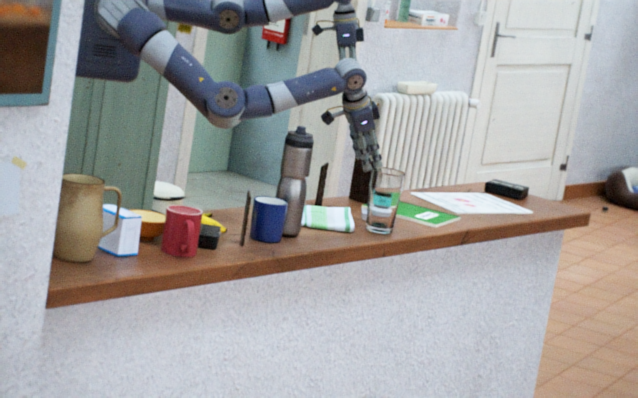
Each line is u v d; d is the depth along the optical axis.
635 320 7.768
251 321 3.907
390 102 8.575
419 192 4.835
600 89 10.457
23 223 3.193
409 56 8.799
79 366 3.496
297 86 3.949
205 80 3.918
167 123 7.495
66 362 3.463
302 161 3.995
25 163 3.155
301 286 4.023
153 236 3.782
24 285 3.235
